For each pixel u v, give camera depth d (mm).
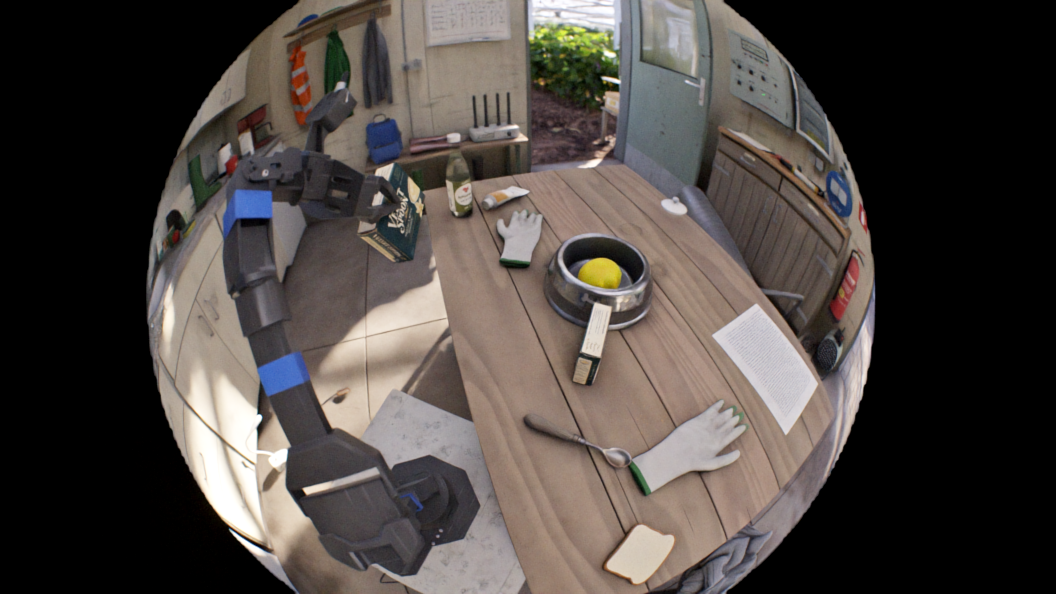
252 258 206
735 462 409
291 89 1517
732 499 360
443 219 928
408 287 1827
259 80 1350
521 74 2140
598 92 3907
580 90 3921
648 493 396
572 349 606
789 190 1228
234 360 1047
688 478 410
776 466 374
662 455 435
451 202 895
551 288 668
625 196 1014
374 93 1798
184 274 708
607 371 568
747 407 480
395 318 1667
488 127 2211
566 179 1091
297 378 214
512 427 502
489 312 675
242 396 1033
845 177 706
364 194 287
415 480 487
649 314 657
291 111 1727
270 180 246
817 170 1066
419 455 653
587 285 608
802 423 417
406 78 1921
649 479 410
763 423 448
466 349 612
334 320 1664
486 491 597
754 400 487
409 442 674
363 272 1938
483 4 1611
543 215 924
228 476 656
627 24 1985
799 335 1379
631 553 328
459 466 637
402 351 1519
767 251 1552
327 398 1324
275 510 869
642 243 829
